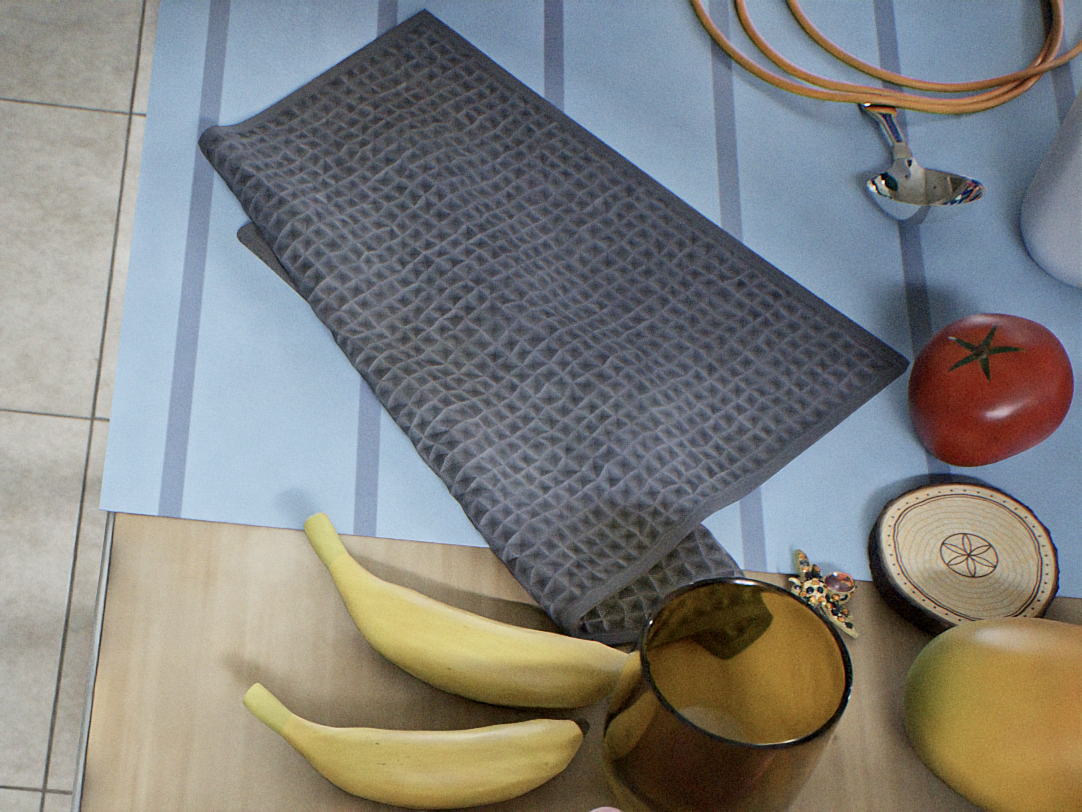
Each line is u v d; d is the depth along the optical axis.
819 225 1.004
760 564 0.894
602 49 1.058
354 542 0.885
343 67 1.034
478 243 0.963
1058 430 0.945
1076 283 0.985
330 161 0.992
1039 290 0.990
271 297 0.955
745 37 1.070
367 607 0.838
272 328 0.945
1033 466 0.933
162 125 1.007
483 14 1.066
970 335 0.900
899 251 0.998
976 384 0.889
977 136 1.042
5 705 1.732
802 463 0.925
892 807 0.834
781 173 1.020
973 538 0.895
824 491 0.917
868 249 0.997
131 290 0.950
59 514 1.842
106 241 2.021
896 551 0.889
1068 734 0.778
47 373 1.928
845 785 0.838
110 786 0.812
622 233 0.988
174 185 0.987
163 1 1.053
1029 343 0.889
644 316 0.961
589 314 0.956
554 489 0.895
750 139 1.031
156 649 0.848
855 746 0.849
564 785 0.828
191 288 0.954
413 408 0.908
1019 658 0.793
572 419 0.916
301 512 0.890
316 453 0.908
